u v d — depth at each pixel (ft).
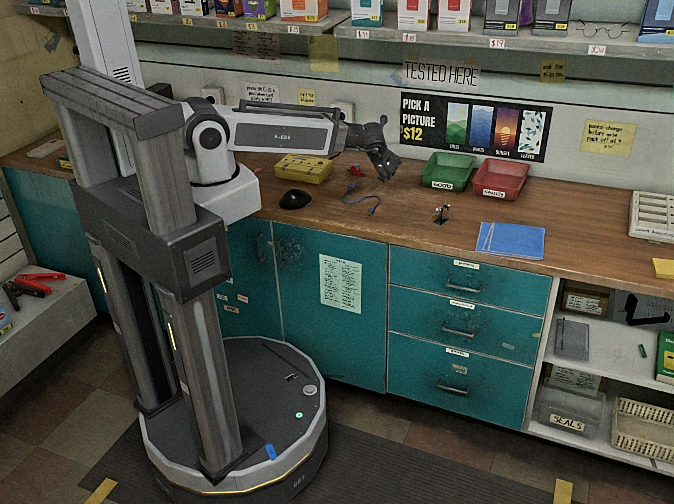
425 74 6.749
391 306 6.415
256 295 7.206
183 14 6.760
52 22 8.242
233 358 7.014
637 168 6.370
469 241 5.779
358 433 7.063
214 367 5.066
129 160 5.038
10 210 8.122
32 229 8.388
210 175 4.852
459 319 6.129
